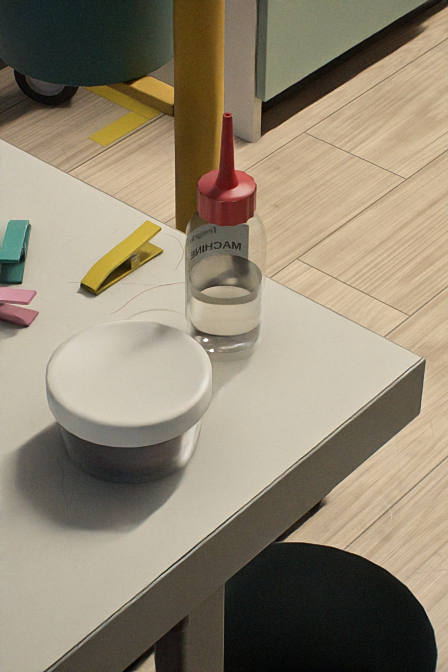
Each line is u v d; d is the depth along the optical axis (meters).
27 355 0.927
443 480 1.976
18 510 0.837
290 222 2.361
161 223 1.021
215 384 0.910
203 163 1.475
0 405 0.896
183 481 0.854
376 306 2.221
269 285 0.976
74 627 0.781
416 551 1.890
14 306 0.956
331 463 0.893
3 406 0.895
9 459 0.865
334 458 0.893
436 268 2.284
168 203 2.394
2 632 0.778
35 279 0.978
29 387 0.907
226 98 2.501
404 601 1.469
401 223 2.361
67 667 0.772
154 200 2.399
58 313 0.955
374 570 1.484
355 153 2.494
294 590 1.531
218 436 0.879
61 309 0.957
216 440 0.877
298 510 0.886
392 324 2.193
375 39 2.731
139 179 2.438
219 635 1.057
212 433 0.881
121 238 1.009
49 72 1.482
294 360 0.925
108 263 0.972
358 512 1.935
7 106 2.584
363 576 1.496
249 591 1.524
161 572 0.807
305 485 0.880
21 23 1.461
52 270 0.985
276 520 0.871
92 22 1.442
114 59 1.473
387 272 2.276
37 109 2.578
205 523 0.831
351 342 0.937
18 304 0.961
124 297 0.966
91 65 1.472
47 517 0.834
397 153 2.494
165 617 0.823
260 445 0.874
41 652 0.769
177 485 0.851
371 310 2.214
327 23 2.494
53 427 0.883
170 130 2.537
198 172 1.480
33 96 2.574
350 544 1.897
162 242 1.006
